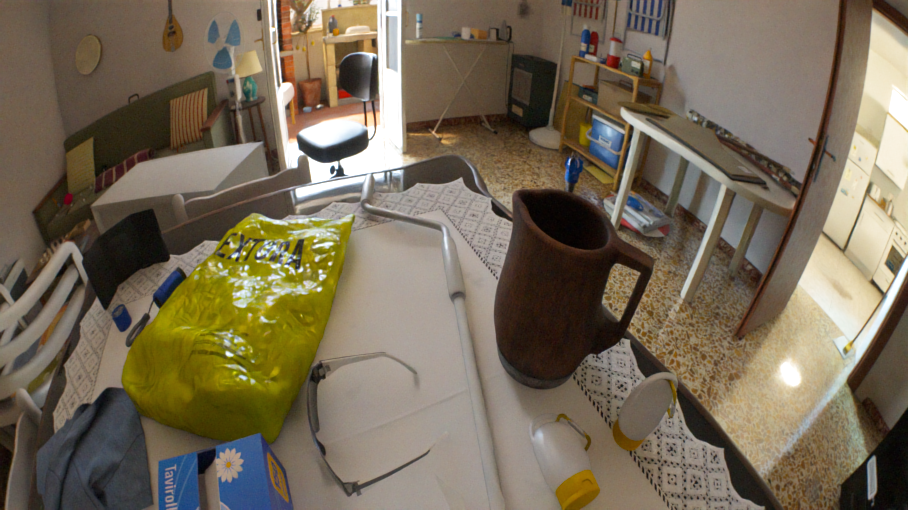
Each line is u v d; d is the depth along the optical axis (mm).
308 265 486
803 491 790
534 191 355
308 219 570
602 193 2664
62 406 261
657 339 1525
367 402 372
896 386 676
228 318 353
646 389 292
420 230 627
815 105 1159
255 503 212
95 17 1332
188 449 292
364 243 592
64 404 265
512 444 342
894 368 717
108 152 1887
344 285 512
